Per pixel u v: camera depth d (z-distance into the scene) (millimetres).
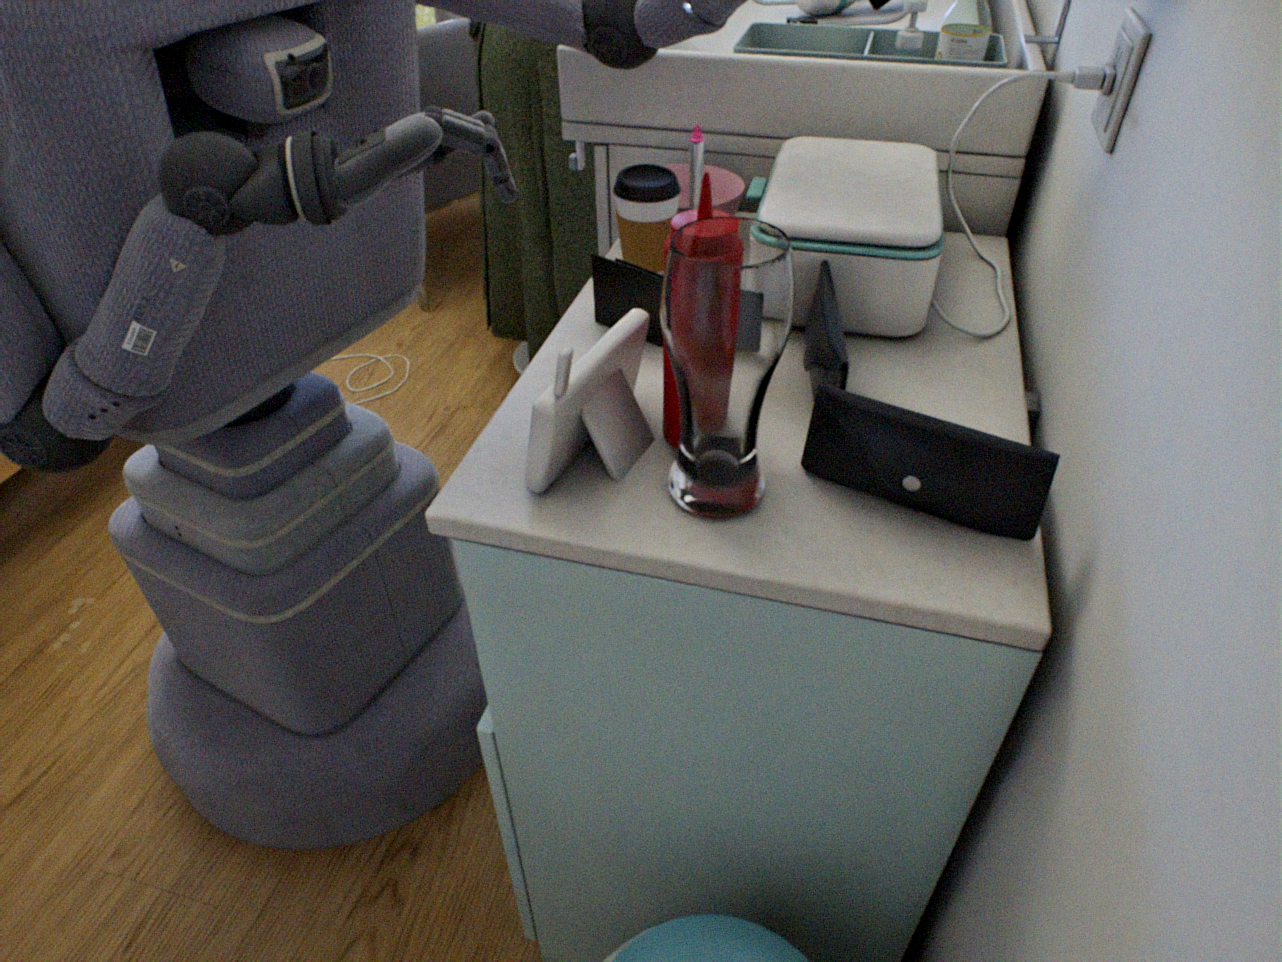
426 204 2308
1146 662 430
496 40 1676
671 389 639
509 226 1920
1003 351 778
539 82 1619
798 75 938
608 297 798
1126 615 468
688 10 814
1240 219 409
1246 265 394
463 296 2567
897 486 593
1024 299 916
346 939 1158
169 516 1063
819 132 970
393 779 1213
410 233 972
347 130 858
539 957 1138
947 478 571
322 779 1171
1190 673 380
